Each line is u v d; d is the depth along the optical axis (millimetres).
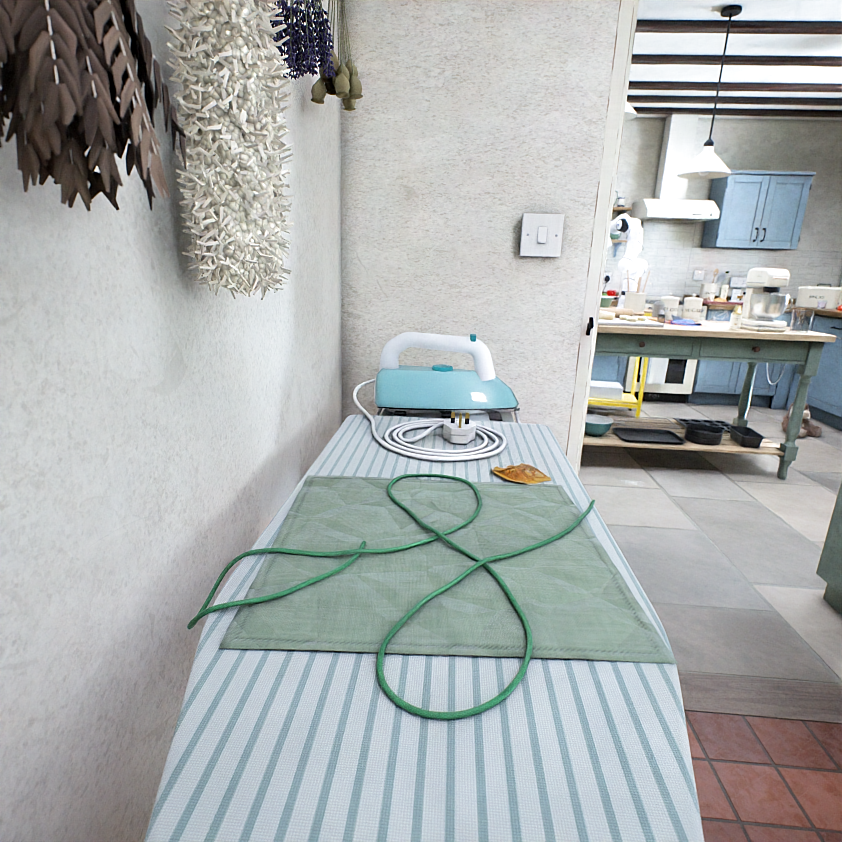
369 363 1310
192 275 501
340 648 385
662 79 3985
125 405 447
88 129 243
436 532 540
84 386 396
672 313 3540
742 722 1480
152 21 456
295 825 265
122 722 468
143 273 463
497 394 1059
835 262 5177
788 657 1741
